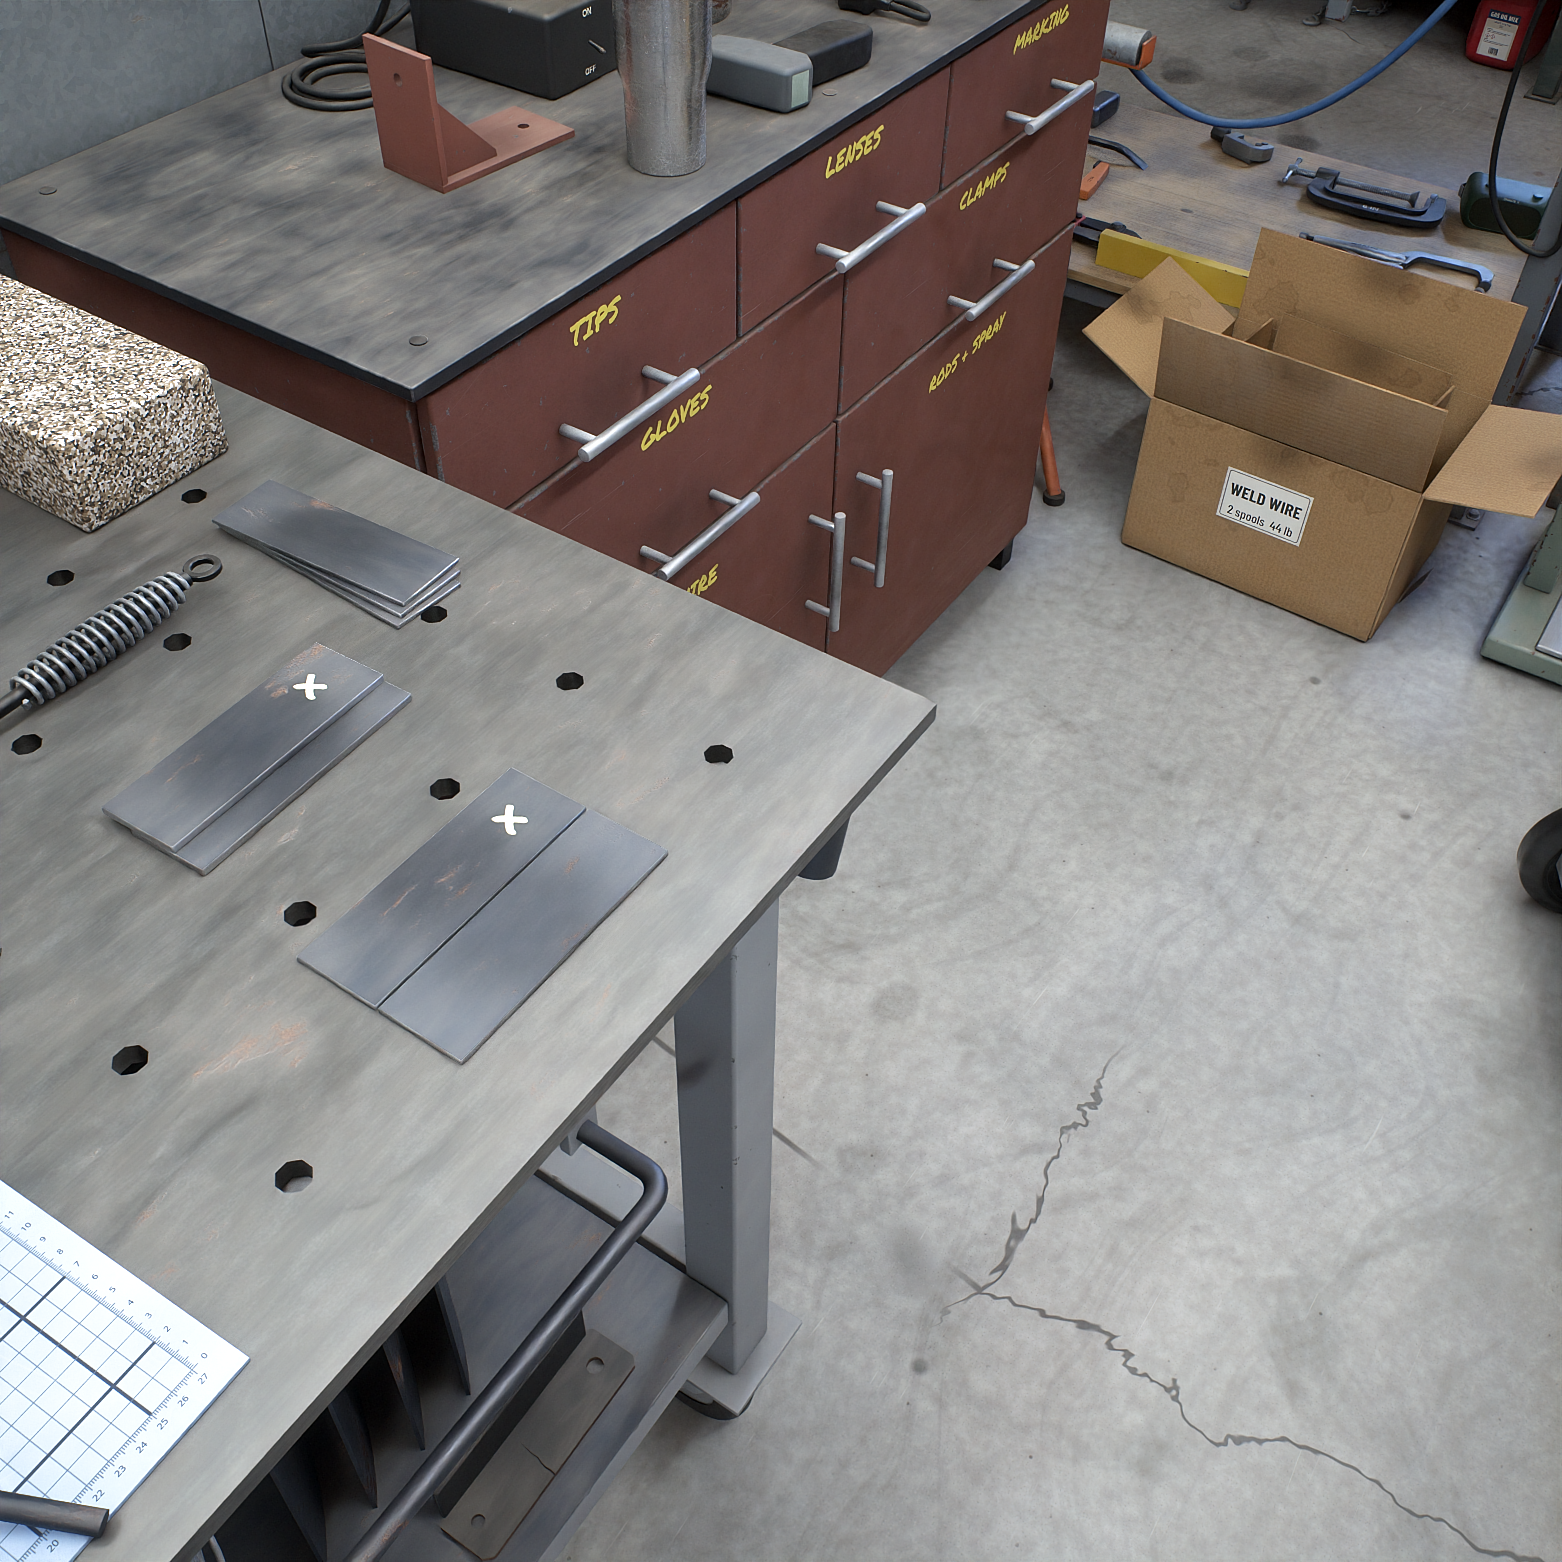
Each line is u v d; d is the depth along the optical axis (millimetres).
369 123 1383
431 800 802
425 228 1244
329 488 993
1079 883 1959
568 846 777
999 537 2277
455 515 975
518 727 841
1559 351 2887
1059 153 1883
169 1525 551
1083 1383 1508
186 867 767
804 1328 1543
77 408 937
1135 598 2362
